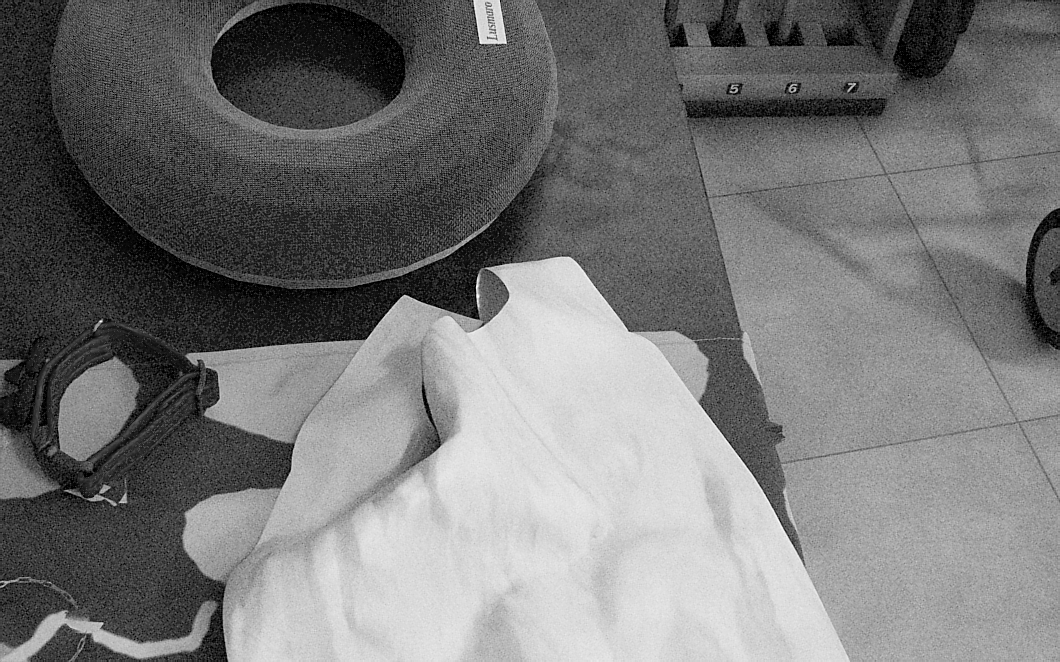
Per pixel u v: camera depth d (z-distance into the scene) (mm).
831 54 2418
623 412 992
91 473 926
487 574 917
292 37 1194
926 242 2320
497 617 903
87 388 987
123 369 998
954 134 2463
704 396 1028
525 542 925
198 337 1019
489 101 1074
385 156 1031
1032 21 2644
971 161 2431
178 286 1043
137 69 1057
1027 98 2528
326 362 1016
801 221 2322
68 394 983
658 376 1017
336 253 1005
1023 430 2131
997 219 2362
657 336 1054
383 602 876
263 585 874
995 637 1937
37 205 1073
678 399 1010
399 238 1014
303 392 1000
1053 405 2161
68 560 913
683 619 922
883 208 2353
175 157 1018
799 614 933
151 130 1029
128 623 895
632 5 1252
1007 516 2045
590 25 1233
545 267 1057
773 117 2448
